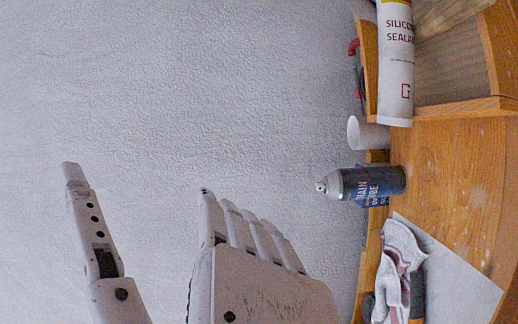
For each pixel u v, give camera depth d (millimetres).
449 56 250
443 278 275
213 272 99
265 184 645
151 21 618
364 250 563
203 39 620
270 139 637
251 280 107
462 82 234
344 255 658
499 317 146
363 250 570
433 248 313
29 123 652
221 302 87
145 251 673
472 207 234
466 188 248
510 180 168
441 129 302
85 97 642
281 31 611
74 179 112
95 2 616
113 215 665
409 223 394
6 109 648
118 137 647
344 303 670
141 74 633
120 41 627
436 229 312
